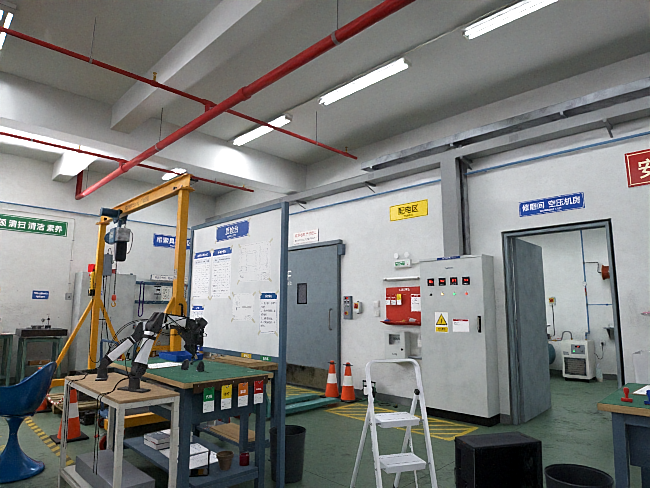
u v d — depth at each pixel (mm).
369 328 6020
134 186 8222
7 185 6738
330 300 6525
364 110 5313
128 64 4284
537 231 4541
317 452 3645
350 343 6238
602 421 4556
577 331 7693
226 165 6248
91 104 4986
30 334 6266
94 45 3954
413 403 2539
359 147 6545
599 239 7604
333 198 6826
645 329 3758
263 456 2822
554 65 4245
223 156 6227
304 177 7339
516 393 4558
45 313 6941
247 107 5246
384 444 3869
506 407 4560
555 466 2237
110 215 5395
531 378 4806
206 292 3723
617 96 3941
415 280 5570
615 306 3949
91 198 7641
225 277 3530
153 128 5509
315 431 4279
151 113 4711
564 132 4311
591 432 4155
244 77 4552
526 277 4992
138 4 3413
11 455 2986
